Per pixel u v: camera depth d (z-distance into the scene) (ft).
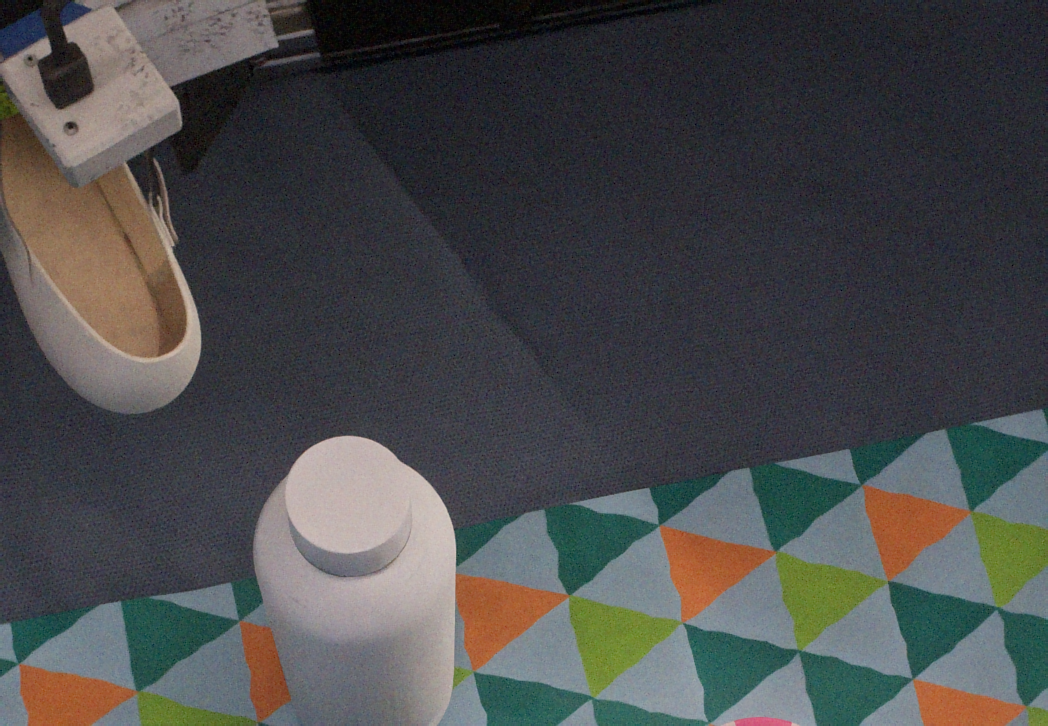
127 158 1.744
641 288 2.941
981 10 3.124
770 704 2.758
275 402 2.849
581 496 2.837
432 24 2.913
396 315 2.902
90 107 1.702
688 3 3.092
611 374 2.897
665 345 2.916
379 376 2.872
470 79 3.027
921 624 2.811
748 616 2.794
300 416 2.845
